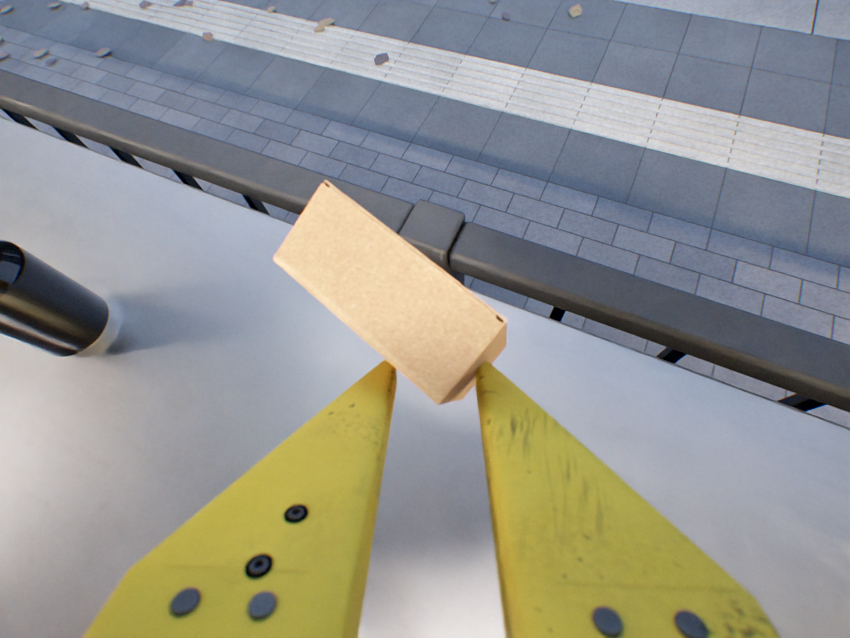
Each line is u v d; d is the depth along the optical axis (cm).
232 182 47.5
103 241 47.2
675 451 33.3
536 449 10.6
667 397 35.1
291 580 7.5
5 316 33.8
